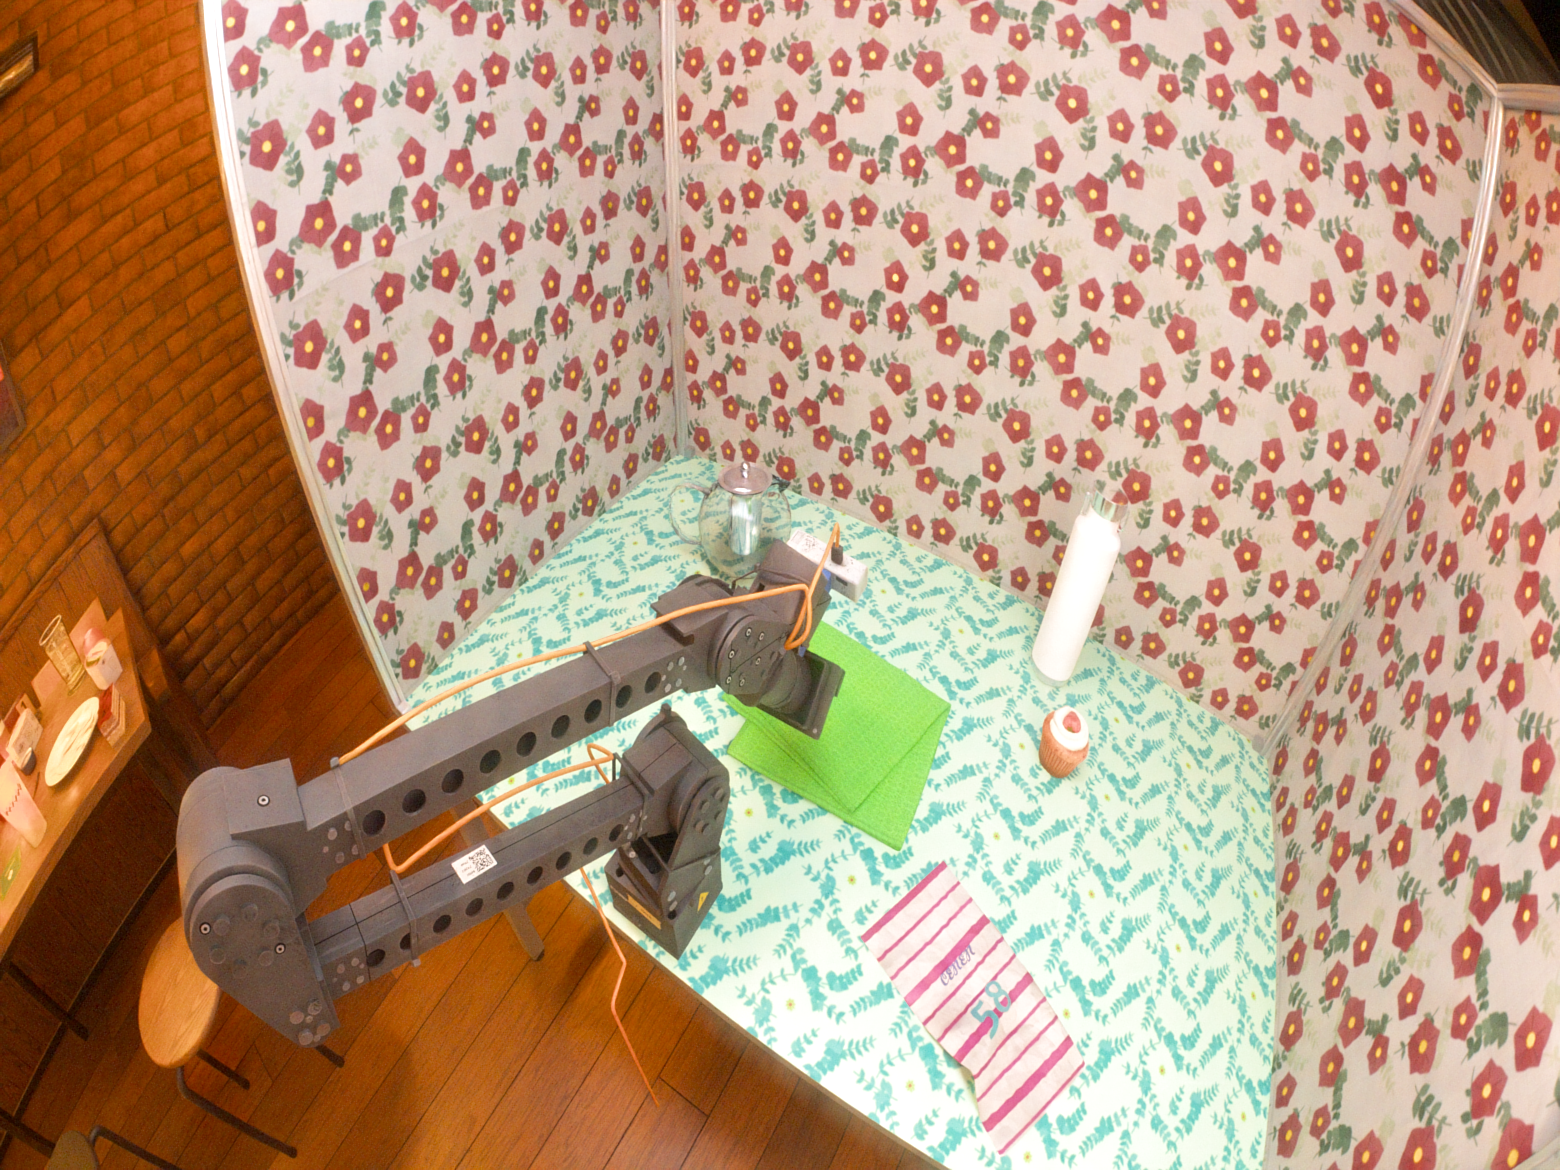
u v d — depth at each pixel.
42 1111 0.748
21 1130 0.437
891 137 0.656
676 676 0.446
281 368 0.460
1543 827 0.134
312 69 0.328
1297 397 0.493
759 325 0.967
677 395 1.141
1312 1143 0.347
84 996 1.027
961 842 0.689
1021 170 0.586
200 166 0.932
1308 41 0.223
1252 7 0.251
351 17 0.328
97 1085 0.894
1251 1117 0.453
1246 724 0.776
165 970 0.767
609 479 1.071
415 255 0.563
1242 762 0.755
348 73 0.366
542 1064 1.194
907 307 0.803
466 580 0.855
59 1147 0.471
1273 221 0.400
